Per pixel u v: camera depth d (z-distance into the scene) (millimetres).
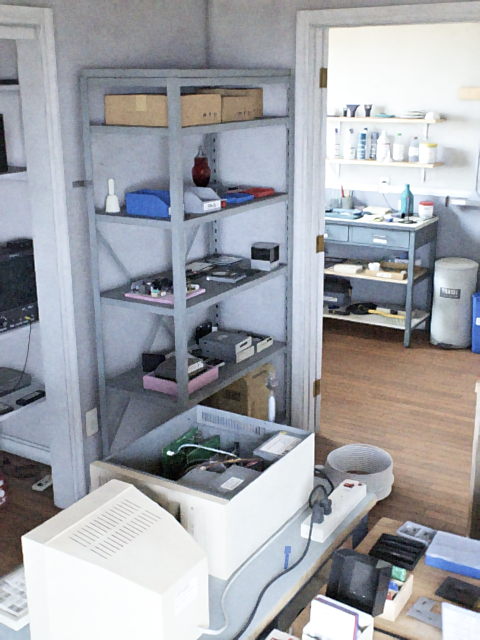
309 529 1903
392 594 1711
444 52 5511
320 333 4179
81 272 3387
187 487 1782
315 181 3863
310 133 3771
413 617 1697
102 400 3564
